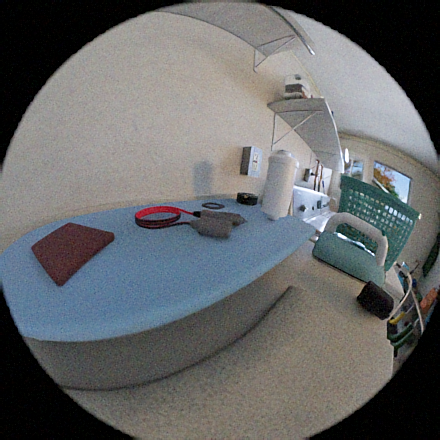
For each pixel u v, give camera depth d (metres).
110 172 0.230
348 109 0.627
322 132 0.457
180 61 0.154
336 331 0.079
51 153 0.083
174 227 0.186
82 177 0.182
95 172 0.202
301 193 0.523
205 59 0.179
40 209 0.102
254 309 0.160
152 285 0.086
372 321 0.082
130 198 0.291
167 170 0.325
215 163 0.405
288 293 0.154
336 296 0.167
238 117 0.369
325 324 0.092
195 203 0.328
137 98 0.174
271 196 0.239
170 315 0.072
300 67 0.356
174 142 0.300
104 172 0.219
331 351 0.058
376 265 0.159
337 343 0.064
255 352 0.077
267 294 0.187
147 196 0.320
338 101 0.615
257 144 0.474
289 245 0.174
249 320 0.143
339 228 0.363
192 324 0.131
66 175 0.145
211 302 0.094
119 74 0.093
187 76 0.202
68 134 0.101
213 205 0.326
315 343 0.075
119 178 0.252
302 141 0.691
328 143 0.554
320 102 0.231
